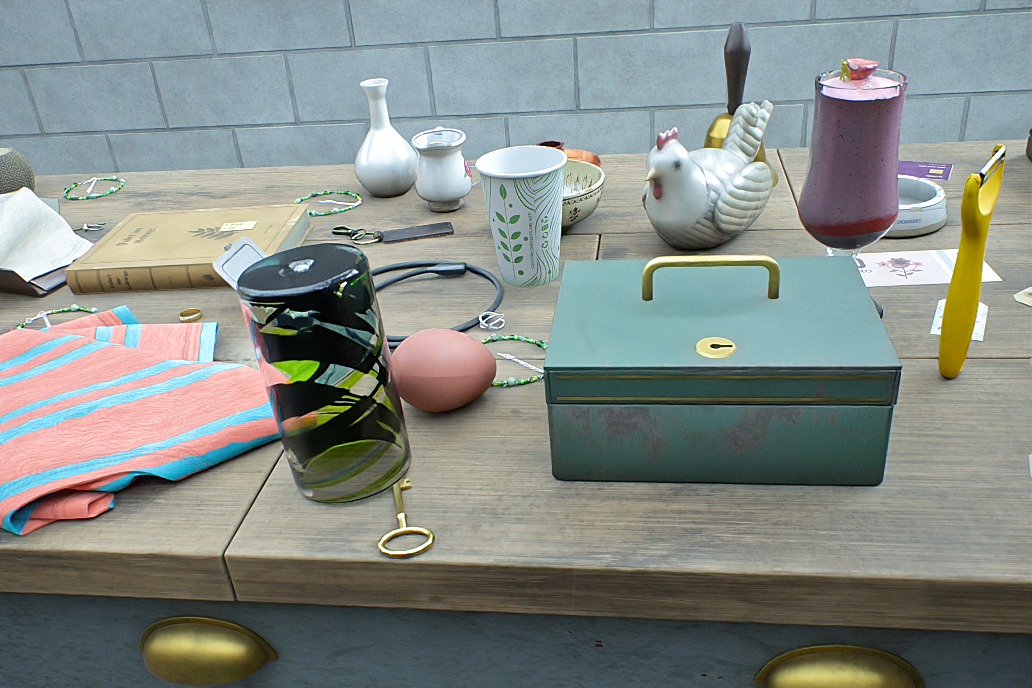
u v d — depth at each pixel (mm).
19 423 632
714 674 596
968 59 2307
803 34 2329
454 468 601
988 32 2270
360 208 1045
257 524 567
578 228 941
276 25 2495
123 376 676
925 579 485
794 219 916
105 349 710
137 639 656
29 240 979
